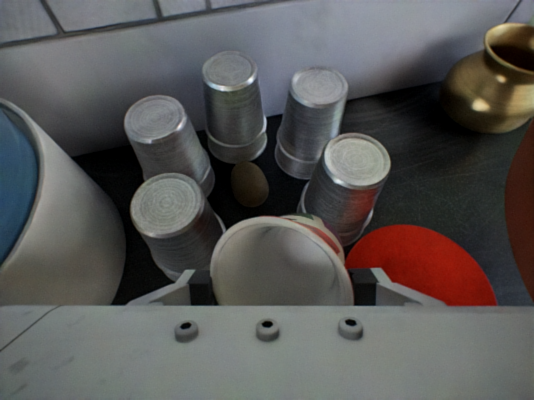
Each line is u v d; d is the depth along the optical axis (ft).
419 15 1.117
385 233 0.879
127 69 1.006
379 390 0.196
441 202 1.164
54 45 0.885
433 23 1.164
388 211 1.148
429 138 1.310
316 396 0.194
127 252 1.082
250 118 0.983
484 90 1.142
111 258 0.969
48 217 0.696
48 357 0.241
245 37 1.016
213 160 1.267
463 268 0.835
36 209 0.667
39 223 0.668
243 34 1.005
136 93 1.093
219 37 0.993
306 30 1.052
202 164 0.971
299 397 0.194
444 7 1.115
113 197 1.188
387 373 0.209
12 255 0.618
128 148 1.300
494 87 1.124
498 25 1.145
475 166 1.240
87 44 0.906
